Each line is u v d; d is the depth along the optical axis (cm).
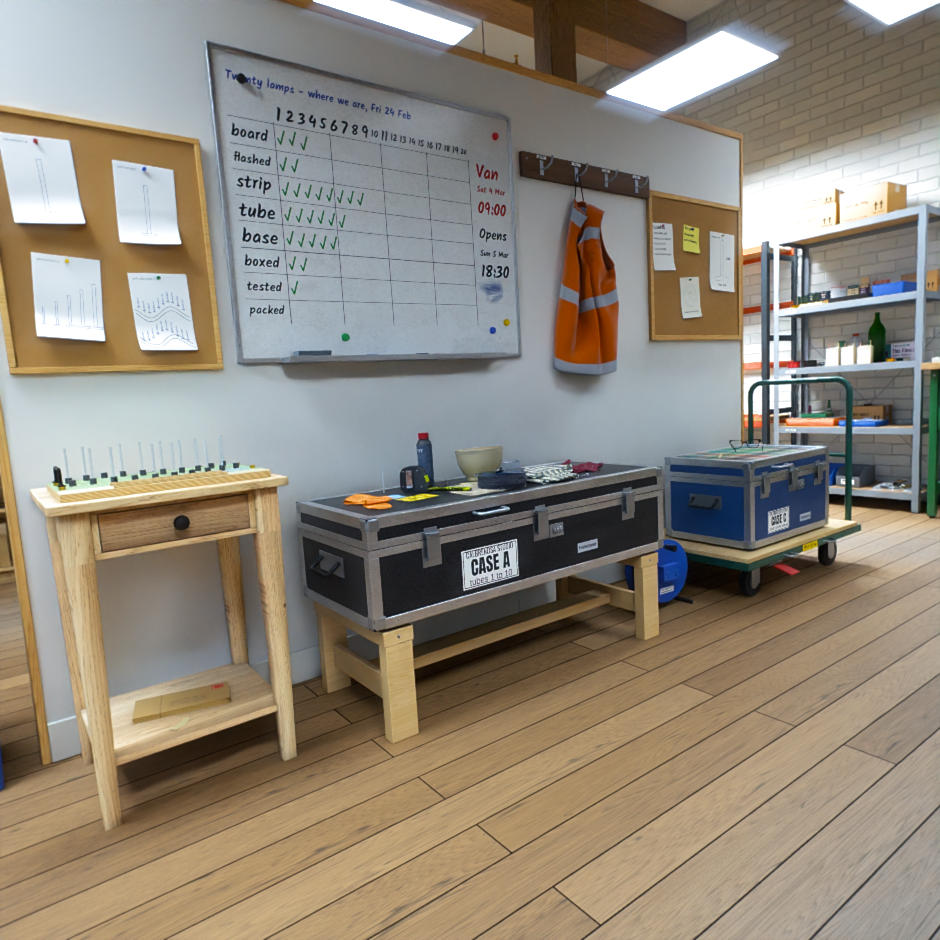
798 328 492.3
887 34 426.9
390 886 124.2
